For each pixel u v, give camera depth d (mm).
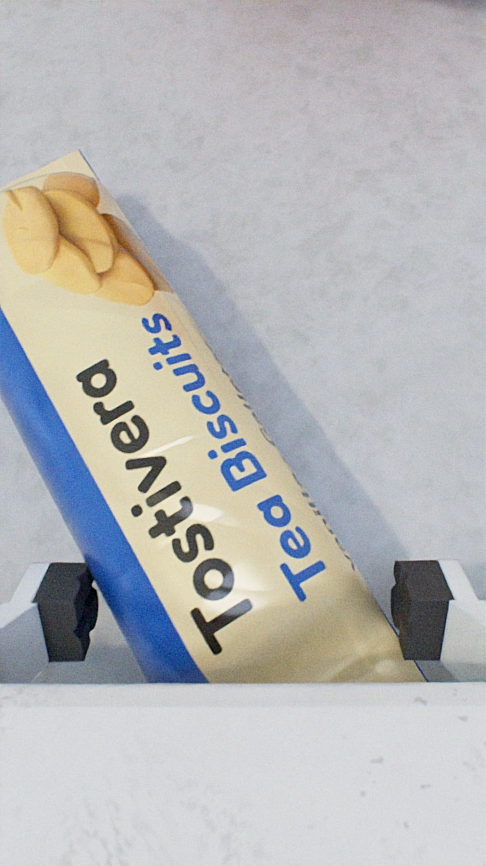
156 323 151
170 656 129
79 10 259
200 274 218
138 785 89
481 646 131
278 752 94
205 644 126
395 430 197
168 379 145
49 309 150
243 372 206
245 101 239
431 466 193
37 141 240
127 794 88
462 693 103
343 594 138
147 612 131
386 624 155
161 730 98
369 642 154
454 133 229
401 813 85
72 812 86
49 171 204
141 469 137
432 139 229
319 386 203
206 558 130
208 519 133
